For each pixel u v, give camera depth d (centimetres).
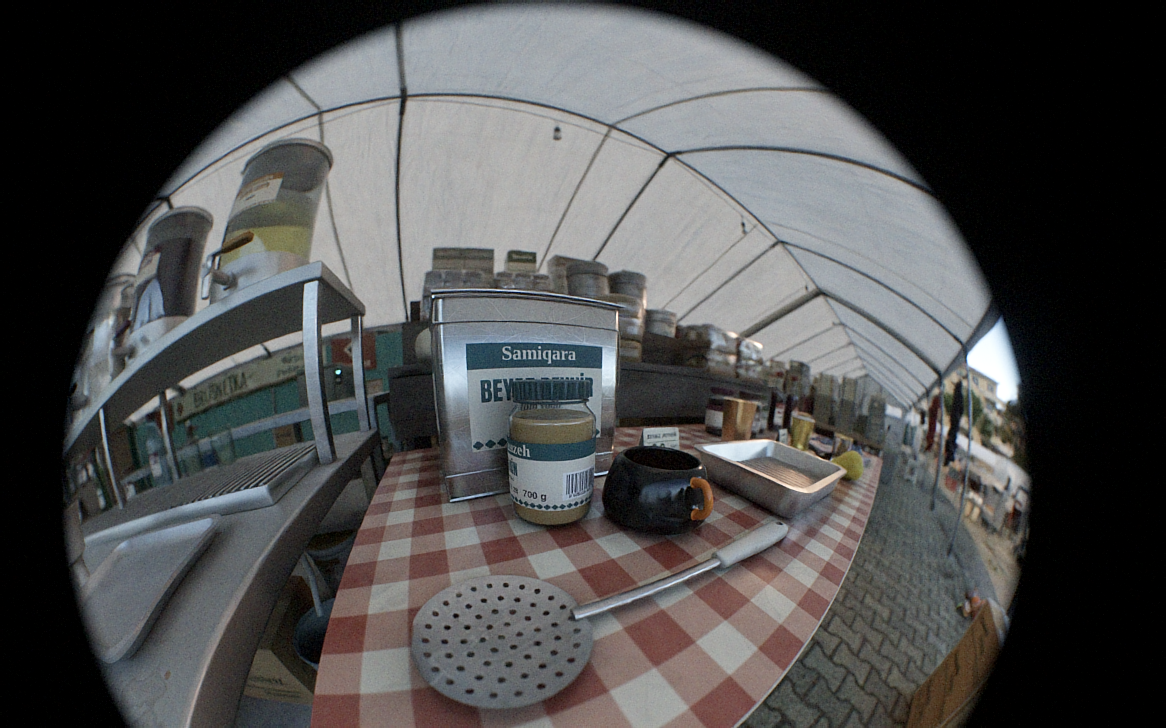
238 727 20.1
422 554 22.1
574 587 18.8
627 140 89.9
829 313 281.6
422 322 70.3
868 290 105.8
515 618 16.0
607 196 152.0
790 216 96.0
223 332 21.8
